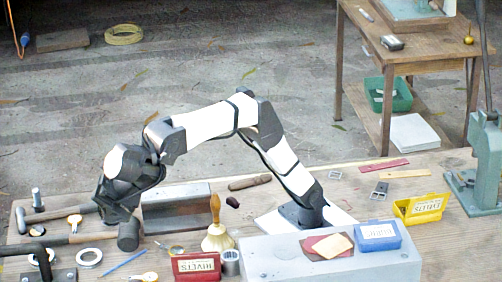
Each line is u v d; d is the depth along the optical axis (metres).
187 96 4.356
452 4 3.336
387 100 3.167
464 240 1.945
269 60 4.715
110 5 5.556
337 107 4.042
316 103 4.250
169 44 4.950
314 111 4.176
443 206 1.979
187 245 1.961
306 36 5.001
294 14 5.315
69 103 4.326
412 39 3.163
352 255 1.698
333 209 2.046
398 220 1.802
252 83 4.467
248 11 5.380
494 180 1.973
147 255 1.930
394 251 1.708
